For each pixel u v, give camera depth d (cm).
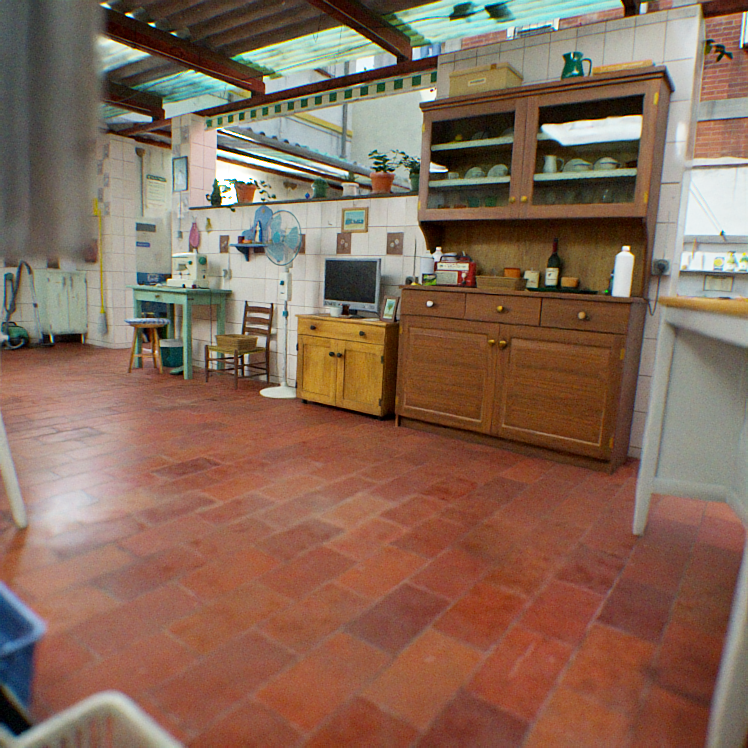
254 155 716.1
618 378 261.5
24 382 418.6
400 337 333.1
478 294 299.8
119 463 254.7
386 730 109.5
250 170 852.8
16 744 70.0
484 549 189.3
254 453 279.8
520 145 289.4
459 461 283.0
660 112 255.0
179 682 119.6
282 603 152.0
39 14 61.2
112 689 116.0
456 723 112.1
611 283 274.7
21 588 150.6
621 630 145.8
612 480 264.2
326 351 373.8
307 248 427.0
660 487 198.5
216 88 521.5
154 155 719.8
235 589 157.7
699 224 704.5
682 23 263.4
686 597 162.9
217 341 445.1
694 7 259.5
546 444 286.5
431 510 220.2
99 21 52.7
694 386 190.4
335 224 408.0
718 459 191.3
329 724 110.4
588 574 174.9
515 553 187.2
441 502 228.7
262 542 186.7
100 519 196.5
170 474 244.6
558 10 325.1
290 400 403.1
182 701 114.1
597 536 202.7
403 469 267.0
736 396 186.5
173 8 353.1
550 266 307.2
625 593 164.3
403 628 143.5
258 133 572.3
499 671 128.4
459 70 307.1
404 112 958.3
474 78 302.9
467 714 114.7
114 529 189.6
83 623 137.5
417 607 153.3
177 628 138.3
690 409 191.9
